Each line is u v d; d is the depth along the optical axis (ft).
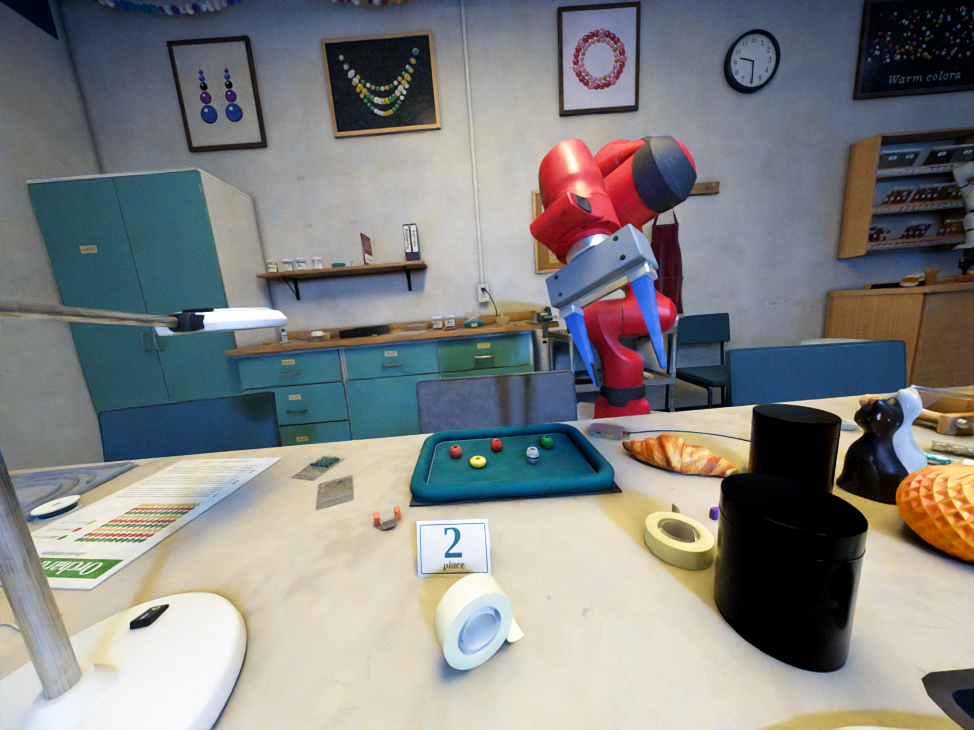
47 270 5.603
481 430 1.895
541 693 0.649
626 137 6.751
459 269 7.143
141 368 5.889
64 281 5.591
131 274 5.597
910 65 6.591
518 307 7.322
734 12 6.396
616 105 6.593
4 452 4.895
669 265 7.100
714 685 0.638
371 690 0.679
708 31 6.444
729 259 7.245
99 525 1.363
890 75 6.615
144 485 1.697
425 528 0.982
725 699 0.615
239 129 6.506
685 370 6.732
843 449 1.476
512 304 7.307
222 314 1.127
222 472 1.773
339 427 5.943
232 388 5.995
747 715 0.589
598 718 0.603
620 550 0.998
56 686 0.601
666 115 6.695
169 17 6.187
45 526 1.390
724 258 7.238
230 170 6.682
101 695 0.631
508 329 5.586
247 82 6.364
